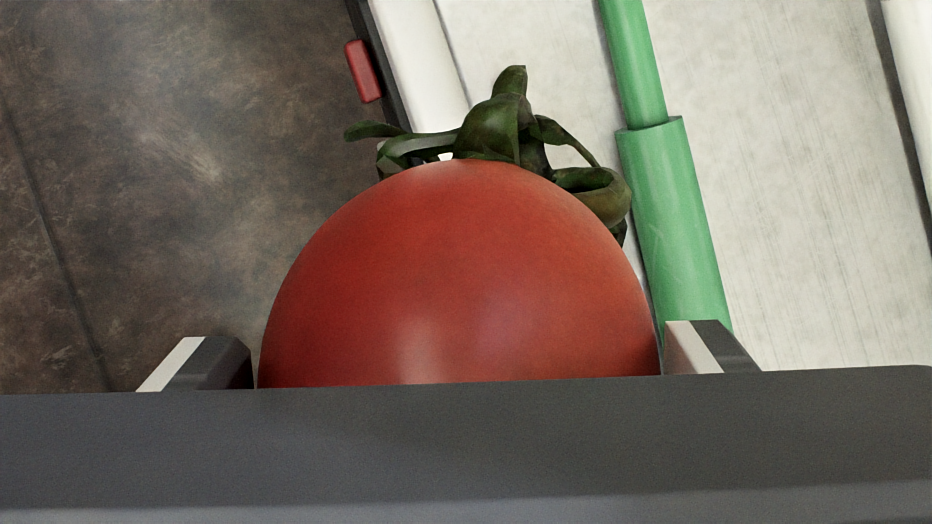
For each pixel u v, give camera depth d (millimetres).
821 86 350
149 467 99
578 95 342
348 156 1114
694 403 107
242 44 1094
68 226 1087
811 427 102
